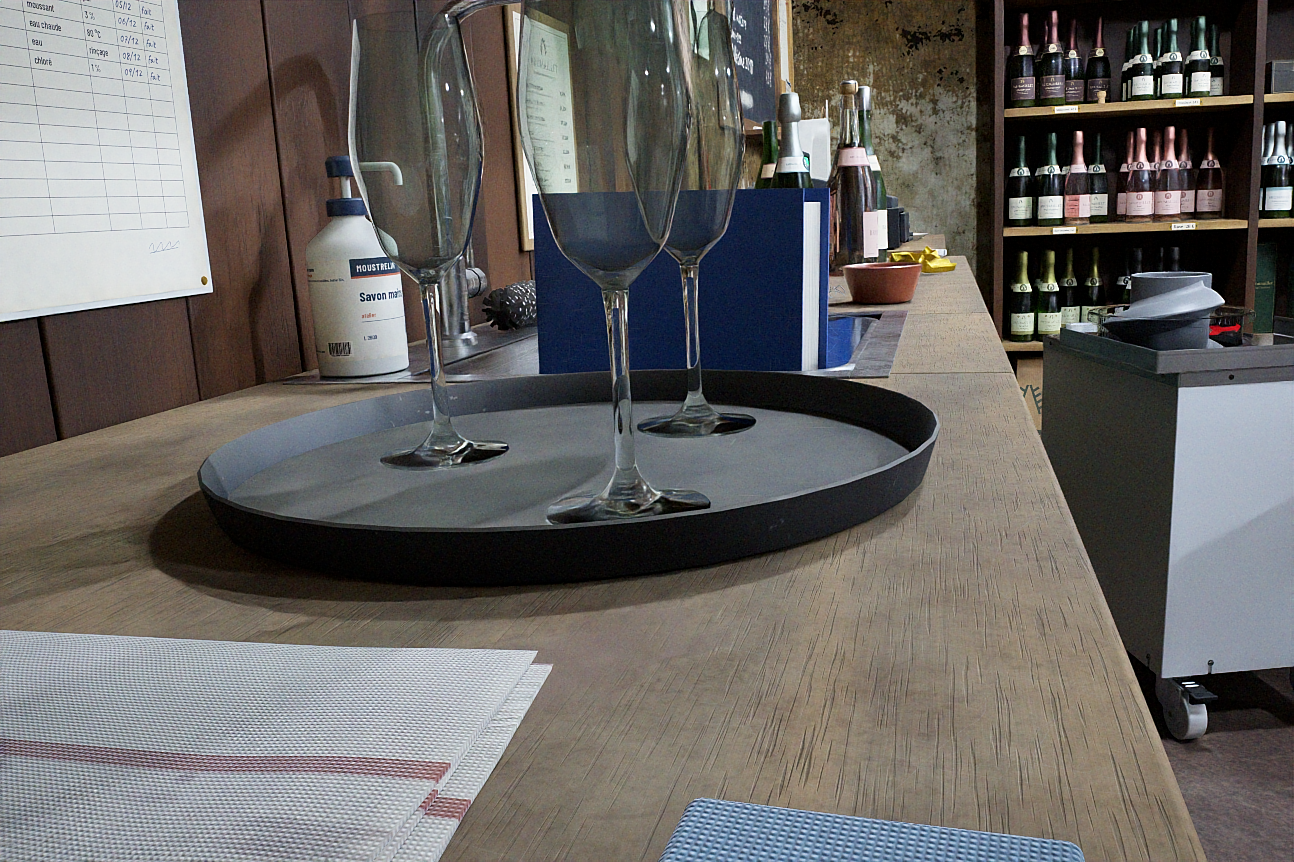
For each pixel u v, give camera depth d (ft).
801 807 0.689
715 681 0.884
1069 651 0.899
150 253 2.426
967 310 3.691
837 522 1.235
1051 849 0.511
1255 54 10.885
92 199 2.251
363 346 2.780
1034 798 0.681
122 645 0.986
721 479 1.497
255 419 2.280
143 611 1.122
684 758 0.760
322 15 3.118
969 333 3.060
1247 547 6.258
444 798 0.701
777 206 2.803
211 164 2.653
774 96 11.724
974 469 1.524
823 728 0.793
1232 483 6.167
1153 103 11.267
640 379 2.165
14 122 2.046
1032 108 11.612
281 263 2.948
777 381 2.032
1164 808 0.658
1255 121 11.020
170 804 0.692
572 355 3.183
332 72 3.177
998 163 11.824
